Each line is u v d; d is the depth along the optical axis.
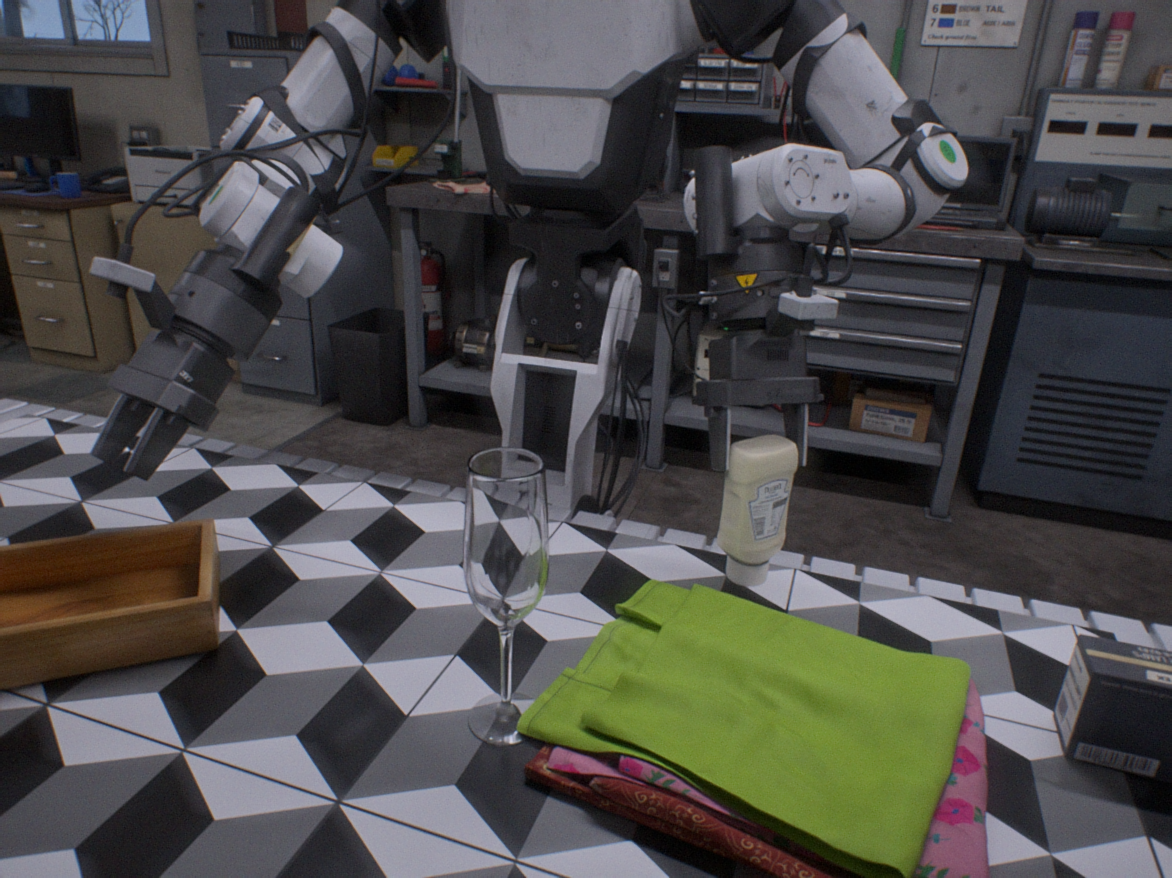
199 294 0.731
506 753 0.593
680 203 2.710
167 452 0.724
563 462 1.146
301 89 0.982
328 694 0.644
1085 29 2.529
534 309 1.094
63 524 0.872
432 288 3.544
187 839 0.515
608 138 0.952
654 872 0.507
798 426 0.784
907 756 0.566
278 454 1.063
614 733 0.576
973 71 2.742
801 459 0.789
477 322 3.423
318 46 0.985
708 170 0.728
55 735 0.592
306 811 0.539
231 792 0.551
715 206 0.728
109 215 3.523
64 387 3.439
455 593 0.781
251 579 0.789
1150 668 0.586
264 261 0.731
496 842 0.522
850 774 0.555
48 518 0.883
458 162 3.042
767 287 0.735
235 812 0.536
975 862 0.486
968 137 2.543
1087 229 2.449
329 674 0.666
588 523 0.923
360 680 0.661
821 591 0.810
